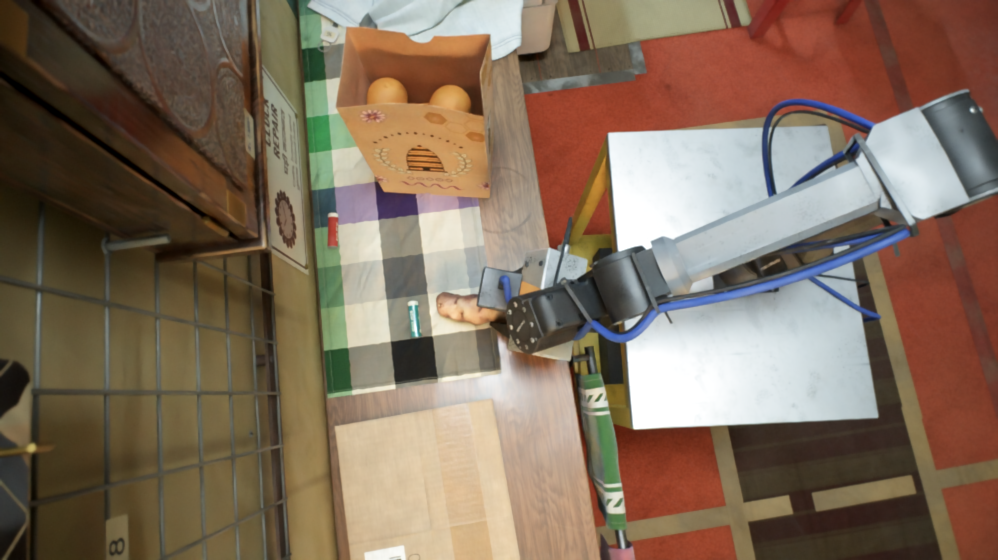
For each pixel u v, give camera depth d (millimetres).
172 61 268
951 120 422
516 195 821
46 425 288
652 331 823
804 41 1813
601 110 1763
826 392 804
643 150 883
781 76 1787
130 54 230
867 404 800
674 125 1752
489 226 811
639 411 799
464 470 736
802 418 796
